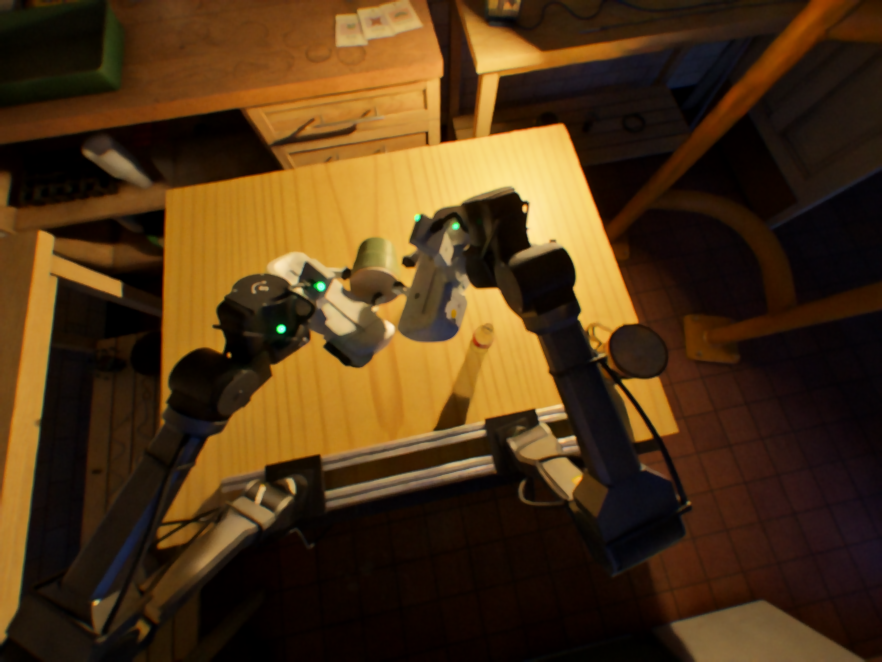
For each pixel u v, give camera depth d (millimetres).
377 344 430
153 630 344
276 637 1244
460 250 409
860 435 1438
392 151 1094
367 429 765
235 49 828
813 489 1380
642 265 1653
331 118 934
